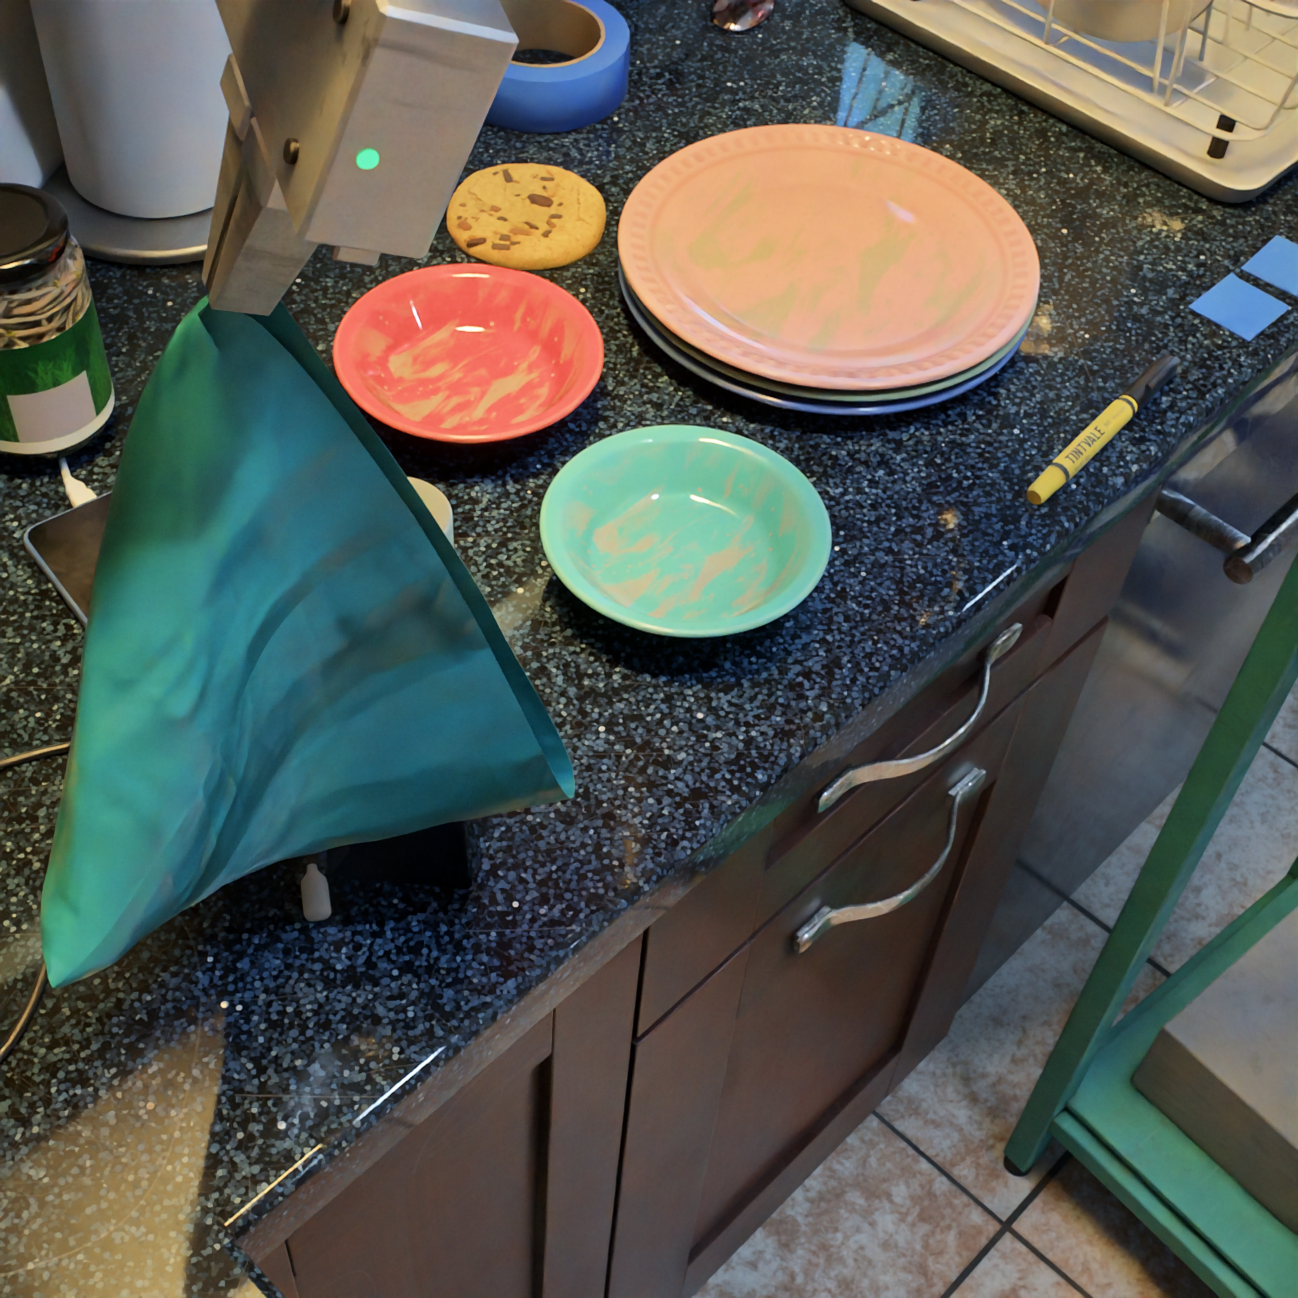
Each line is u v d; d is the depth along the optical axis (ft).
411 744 2.073
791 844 3.145
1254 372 3.219
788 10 3.907
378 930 2.360
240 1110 2.186
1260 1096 4.698
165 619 1.703
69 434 2.802
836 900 3.537
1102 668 4.164
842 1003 4.197
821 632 2.745
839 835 3.296
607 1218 3.641
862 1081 4.844
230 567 1.744
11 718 2.548
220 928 2.348
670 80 3.702
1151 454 3.055
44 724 2.544
